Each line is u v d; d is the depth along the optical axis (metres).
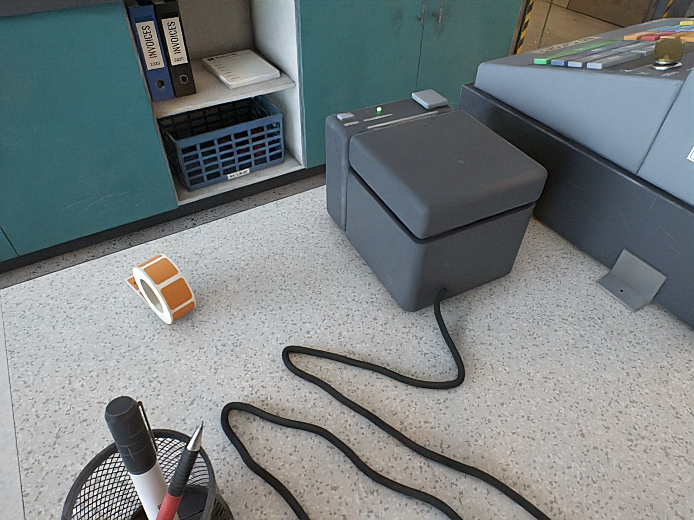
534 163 0.445
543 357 0.459
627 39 0.623
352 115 0.509
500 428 0.405
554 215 0.583
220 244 0.568
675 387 0.438
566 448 0.394
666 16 3.692
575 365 0.453
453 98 2.361
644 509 0.360
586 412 0.418
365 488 0.368
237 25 2.059
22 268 1.795
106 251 1.871
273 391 0.427
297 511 0.348
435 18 2.016
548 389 0.434
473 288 0.513
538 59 0.557
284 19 1.797
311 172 2.255
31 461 0.378
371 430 0.402
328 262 0.549
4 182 1.534
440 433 0.401
